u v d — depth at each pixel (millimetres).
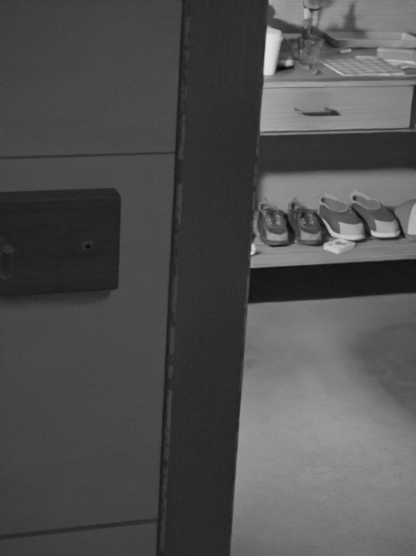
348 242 4460
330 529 3247
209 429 865
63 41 755
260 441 3640
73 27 754
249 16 773
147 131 789
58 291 792
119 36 764
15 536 861
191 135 789
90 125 778
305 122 4133
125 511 879
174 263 818
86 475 860
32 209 769
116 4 756
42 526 865
